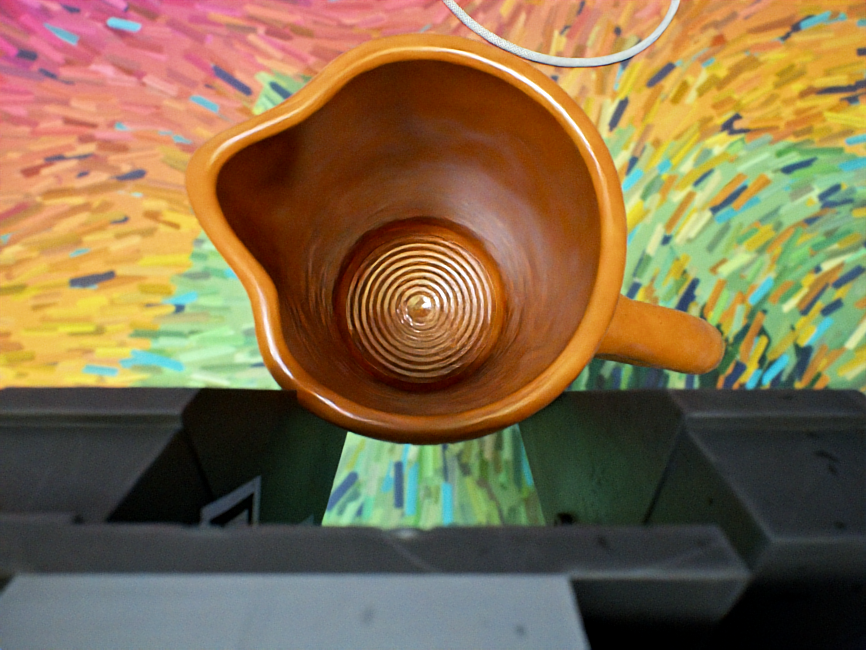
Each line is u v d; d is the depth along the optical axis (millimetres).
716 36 308
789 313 300
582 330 89
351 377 160
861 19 314
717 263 299
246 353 281
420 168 164
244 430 62
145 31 289
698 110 304
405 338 275
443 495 282
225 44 291
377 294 276
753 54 309
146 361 278
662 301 296
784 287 301
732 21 309
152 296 280
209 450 52
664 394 51
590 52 303
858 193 307
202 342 280
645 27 306
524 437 130
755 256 301
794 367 298
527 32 302
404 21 298
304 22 294
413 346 275
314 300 184
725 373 295
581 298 99
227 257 86
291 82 292
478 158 142
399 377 274
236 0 293
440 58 92
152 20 290
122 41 288
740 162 304
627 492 61
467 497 283
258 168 98
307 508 93
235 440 59
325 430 108
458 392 172
